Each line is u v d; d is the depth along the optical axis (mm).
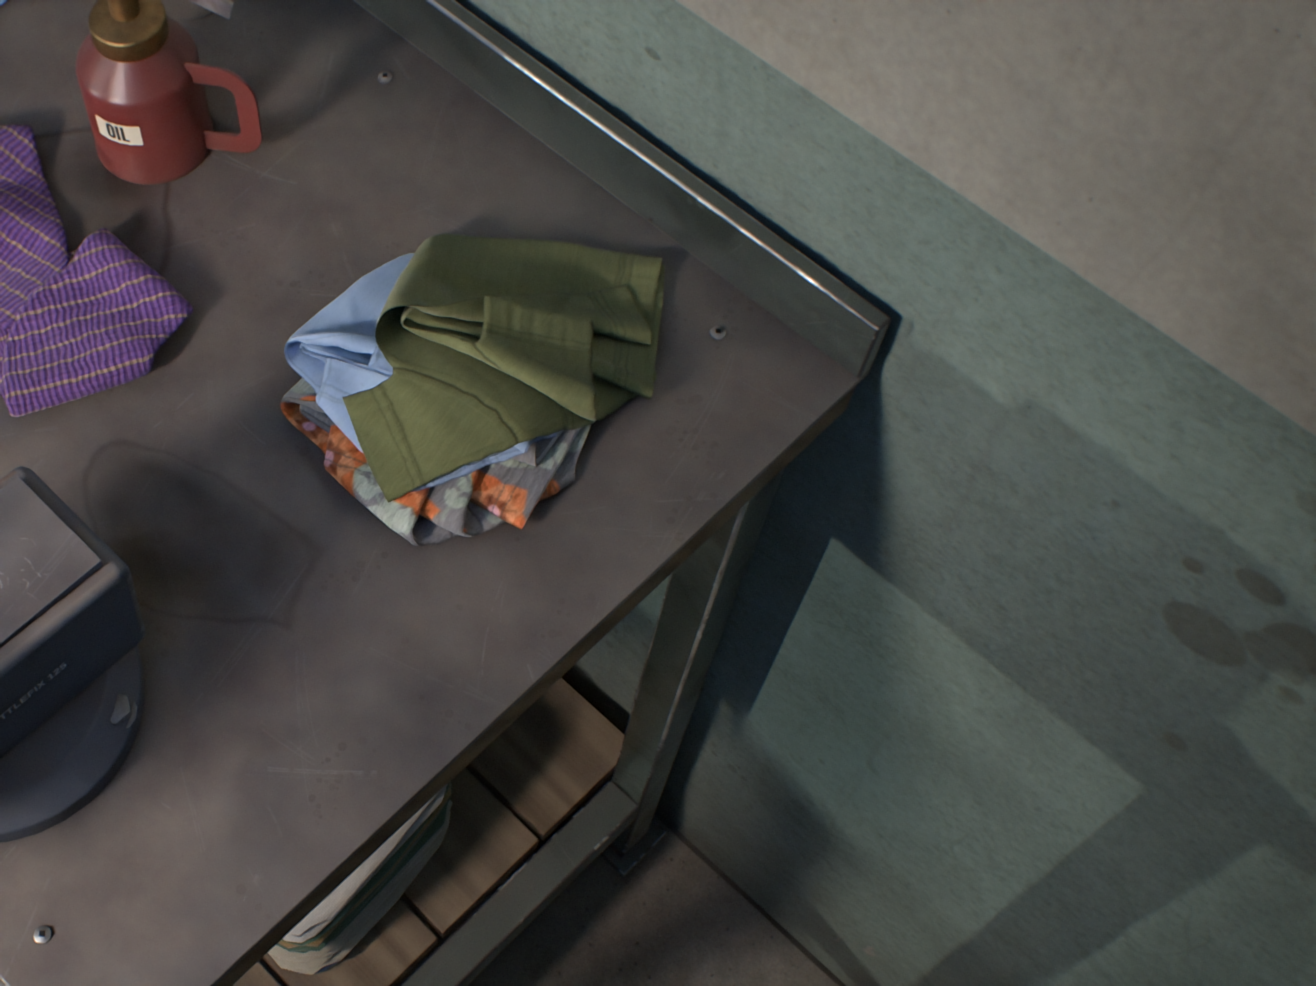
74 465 941
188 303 968
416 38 1056
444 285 938
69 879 833
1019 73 726
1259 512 790
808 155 870
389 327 923
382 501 900
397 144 1030
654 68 921
